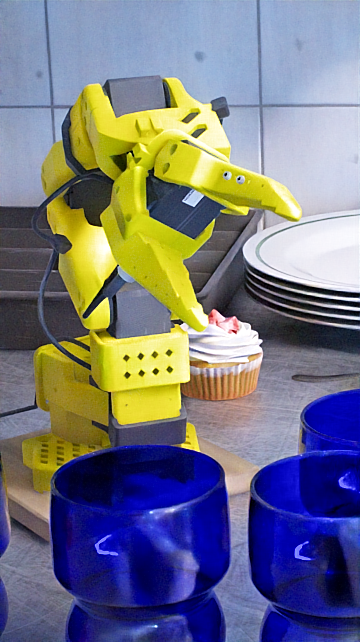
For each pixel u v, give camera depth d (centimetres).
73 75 155.2
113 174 84.3
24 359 126.2
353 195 153.1
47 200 91.2
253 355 115.4
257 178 75.9
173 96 86.0
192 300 78.1
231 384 114.9
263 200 75.1
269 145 153.3
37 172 158.9
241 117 153.1
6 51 155.9
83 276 92.2
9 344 128.1
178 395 92.6
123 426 91.5
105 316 90.7
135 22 152.5
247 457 105.0
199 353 114.5
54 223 100.3
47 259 139.9
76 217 98.6
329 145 152.1
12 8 154.5
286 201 74.3
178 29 151.8
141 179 80.4
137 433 91.8
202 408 114.1
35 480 97.1
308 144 152.5
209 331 114.4
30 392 118.8
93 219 100.3
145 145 82.3
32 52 155.4
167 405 92.5
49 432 106.5
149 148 80.4
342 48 149.2
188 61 152.5
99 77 154.8
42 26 154.5
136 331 91.3
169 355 91.5
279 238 139.0
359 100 150.3
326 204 153.9
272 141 153.1
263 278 128.5
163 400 92.4
